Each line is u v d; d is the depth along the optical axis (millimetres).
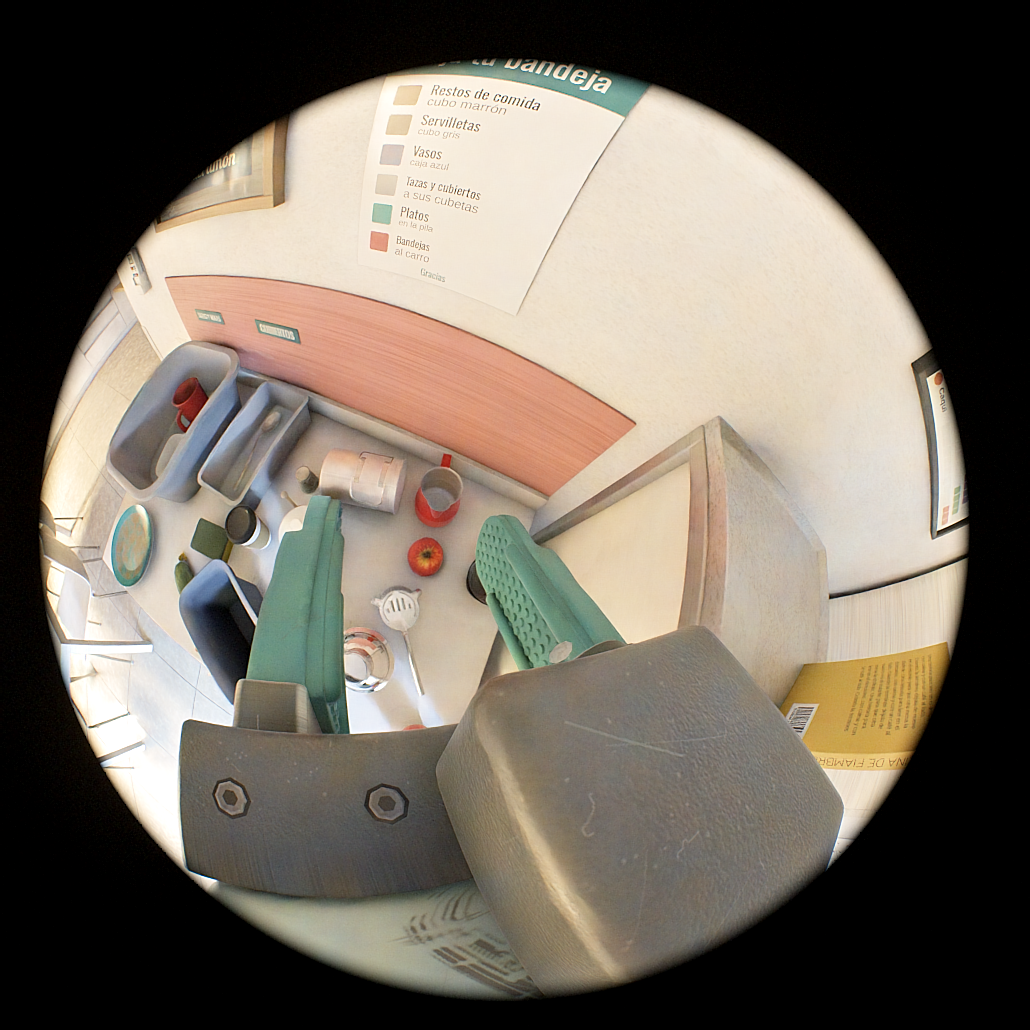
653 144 70
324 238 202
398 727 457
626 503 377
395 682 481
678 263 165
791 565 257
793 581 252
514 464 544
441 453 567
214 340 374
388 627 504
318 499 82
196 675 864
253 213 138
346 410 520
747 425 281
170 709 714
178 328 330
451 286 259
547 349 311
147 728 569
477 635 551
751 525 234
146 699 639
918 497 139
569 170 117
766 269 121
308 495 513
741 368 225
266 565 454
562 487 571
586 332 273
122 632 664
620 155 91
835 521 311
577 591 86
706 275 161
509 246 203
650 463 326
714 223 113
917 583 203
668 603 239
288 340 369
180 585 337
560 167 116
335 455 460
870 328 81
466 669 527
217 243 160
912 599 210
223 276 224
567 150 99
